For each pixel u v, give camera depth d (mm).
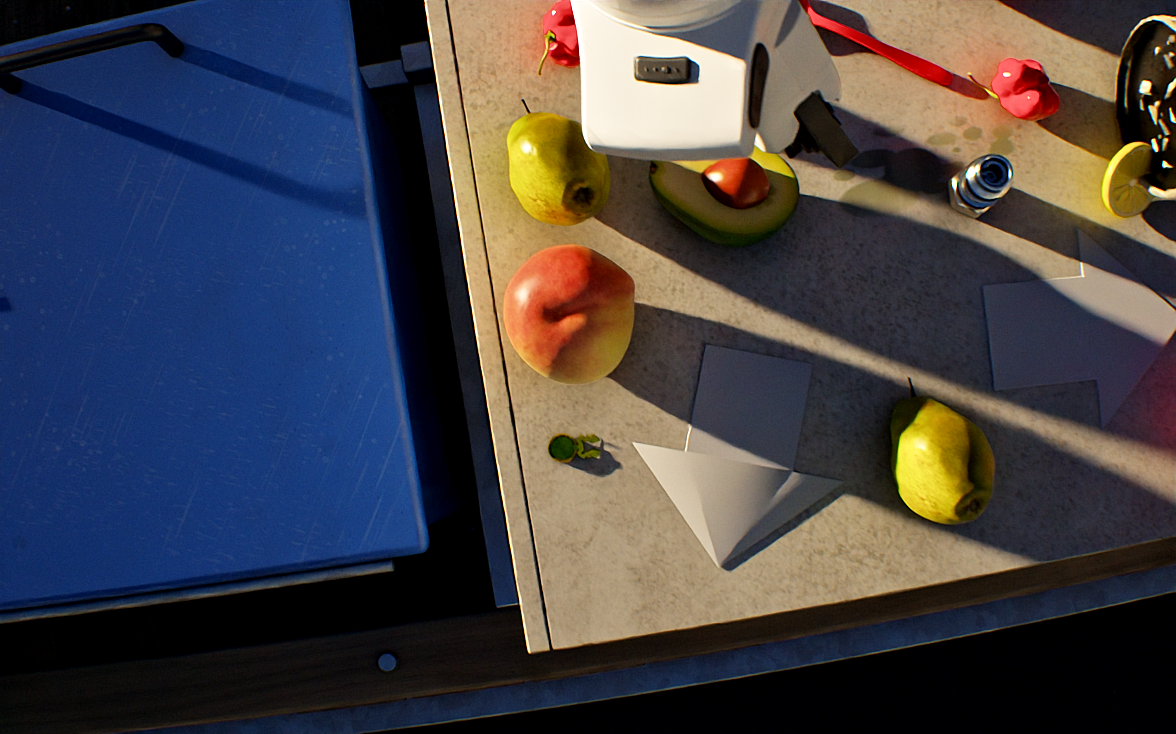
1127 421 852
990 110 877
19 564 1001
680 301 875
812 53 564
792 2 543
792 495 858
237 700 1530
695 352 871
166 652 1543
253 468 999
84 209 1025
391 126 1720
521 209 886
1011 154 873
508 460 871
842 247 873
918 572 850
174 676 1536
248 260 1014
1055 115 874
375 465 994
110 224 1023
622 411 870
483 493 1309
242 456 1000
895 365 864
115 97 1033
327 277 1010
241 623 1668
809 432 863
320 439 998
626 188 884
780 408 864
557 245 883
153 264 1018
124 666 1540
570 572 862
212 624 1670
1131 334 856
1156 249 862
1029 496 851
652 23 494
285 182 1018
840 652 1664
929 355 863
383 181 1168
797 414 863
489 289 882
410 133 1718
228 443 1001
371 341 1003
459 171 890
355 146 1018
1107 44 877
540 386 874
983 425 857
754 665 1668
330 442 998
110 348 1013
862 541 854
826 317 869
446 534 1667
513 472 870
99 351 1014
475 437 1315
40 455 1008
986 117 876
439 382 1367
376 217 1016
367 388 1000
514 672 1517
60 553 1000
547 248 883
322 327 1006
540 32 897
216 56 1032
